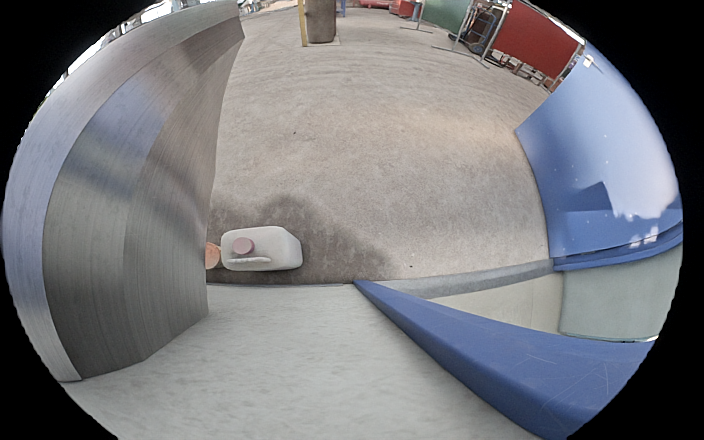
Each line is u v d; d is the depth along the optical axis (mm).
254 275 746
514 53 853
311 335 147
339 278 749
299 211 804
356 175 842
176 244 137
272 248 529
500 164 881
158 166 95
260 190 823
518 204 831
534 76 1141
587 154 439
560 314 691
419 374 71
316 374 79
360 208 810
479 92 1048
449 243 783
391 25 1545
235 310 237
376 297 268
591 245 485
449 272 757
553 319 688
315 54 1125
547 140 690
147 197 89
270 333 148
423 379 65
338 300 341
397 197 822
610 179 335
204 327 144
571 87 299
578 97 302
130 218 73
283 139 884
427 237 787
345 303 306
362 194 823
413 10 1527
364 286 448
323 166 850
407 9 1525
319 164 852
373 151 871
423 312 151
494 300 726
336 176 840
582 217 547
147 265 90
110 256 57
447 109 964
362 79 1015
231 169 847
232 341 119
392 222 799
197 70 89
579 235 566
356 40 1240
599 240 437
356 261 764
